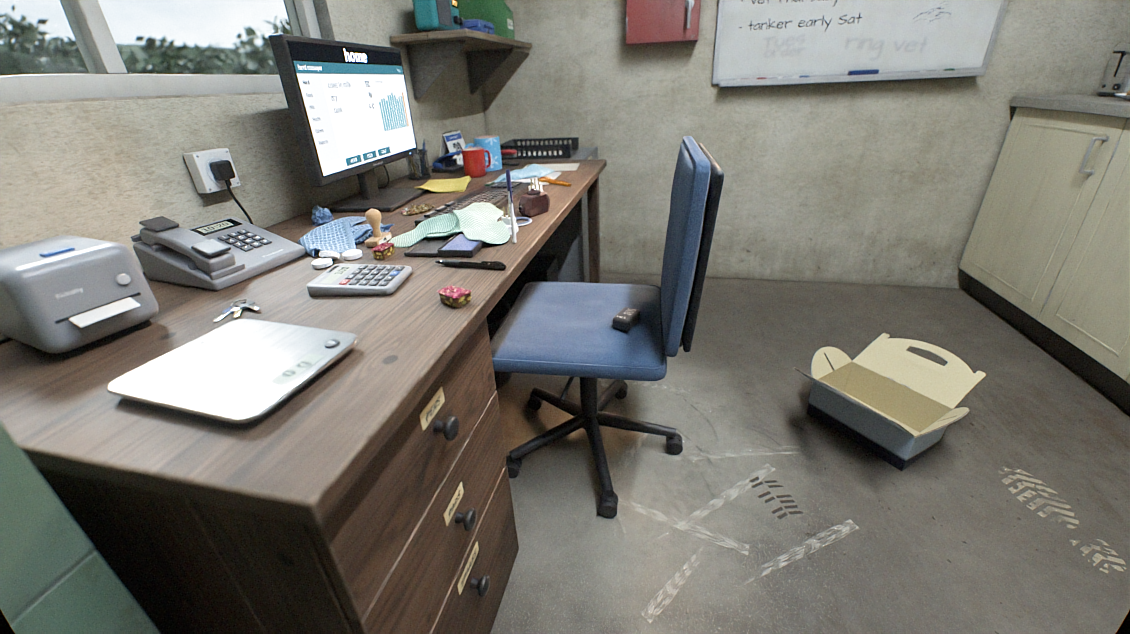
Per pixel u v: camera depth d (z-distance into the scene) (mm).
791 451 1344
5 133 681
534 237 955
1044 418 1415
